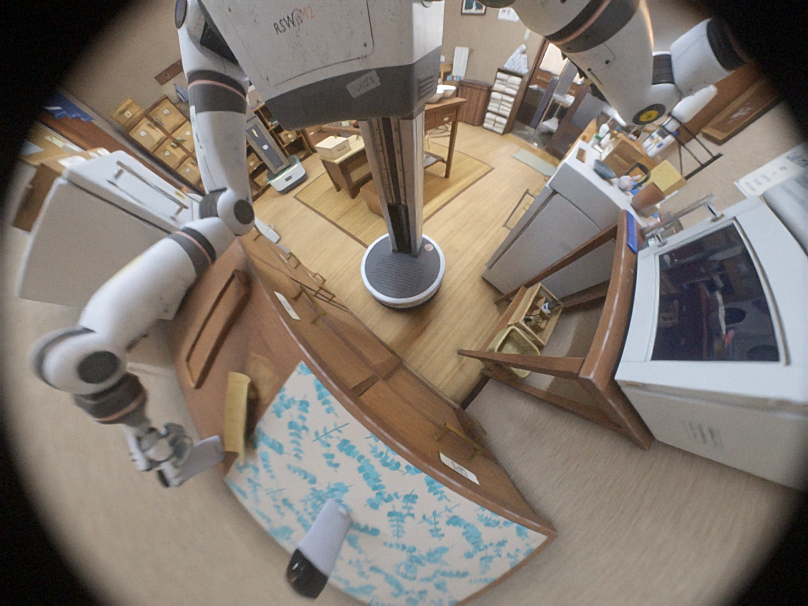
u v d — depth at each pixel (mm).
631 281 160
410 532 136
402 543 130
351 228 1224
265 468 156
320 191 1368
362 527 138
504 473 296
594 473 158
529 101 1407
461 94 1282
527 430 398
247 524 116
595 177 245
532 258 631
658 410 77
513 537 123
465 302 1064
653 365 82
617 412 126
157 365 159
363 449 167
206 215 132
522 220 520
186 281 113
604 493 119
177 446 87
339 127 535
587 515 113
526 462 311
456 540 129
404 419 266
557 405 338
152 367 146
